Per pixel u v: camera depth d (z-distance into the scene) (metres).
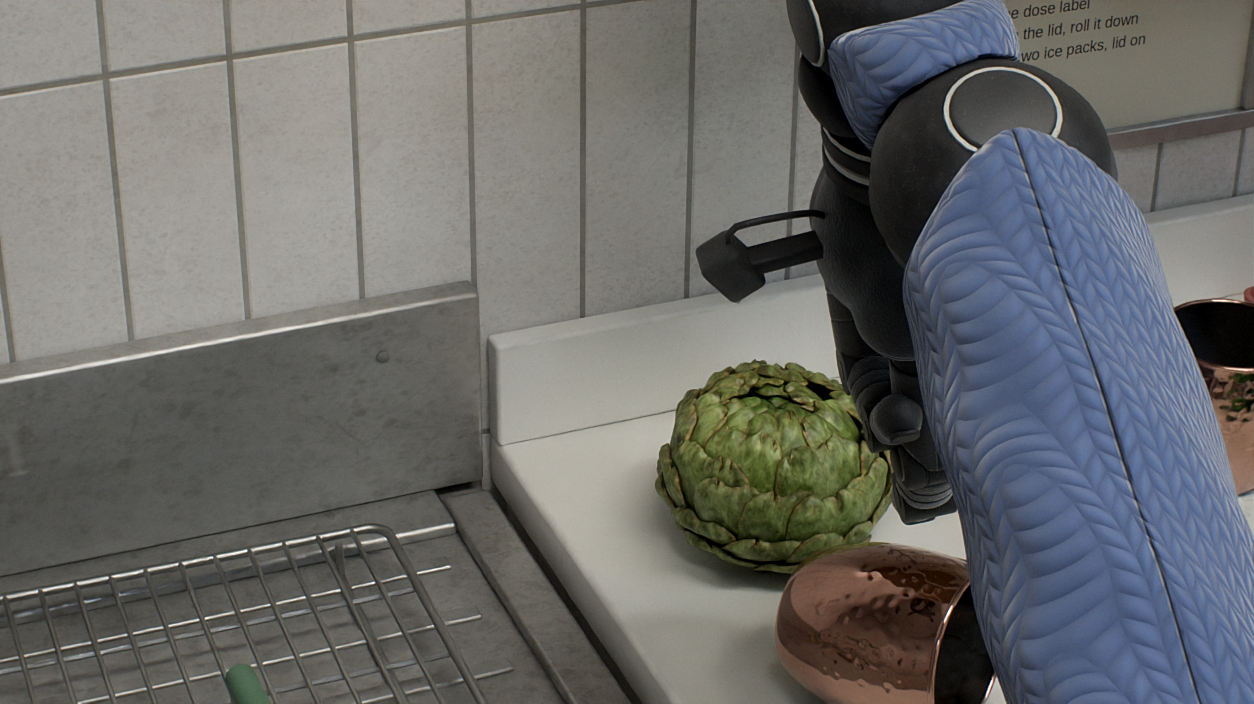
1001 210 0.789
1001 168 0.796
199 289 1.323
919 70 0.838
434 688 1.219
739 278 0.976
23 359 1.300
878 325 0.963
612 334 1.421
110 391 1.305
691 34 1.369
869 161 0.927
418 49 1.305
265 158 1.300
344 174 1.324
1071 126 0.817
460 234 1.372
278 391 1.348
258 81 1.277
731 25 1.375
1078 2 1.453
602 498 1.381
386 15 1.288
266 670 1.278
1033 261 0.773
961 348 0.773
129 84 1.248
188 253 1.309
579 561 1.326
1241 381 1.331
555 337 1.407
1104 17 1.466
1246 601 0.700
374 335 1.355
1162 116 1.522
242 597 1.337
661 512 1.369
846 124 0.920
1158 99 1.514
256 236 1.321
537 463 1.413
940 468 1.013
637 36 1.355
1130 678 0.679
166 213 1.293
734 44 1.382
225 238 1.314
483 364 1.420
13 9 1.203
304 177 1.315
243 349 1.326
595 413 1.444
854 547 1.189
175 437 1.335
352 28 1.285
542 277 1.407
